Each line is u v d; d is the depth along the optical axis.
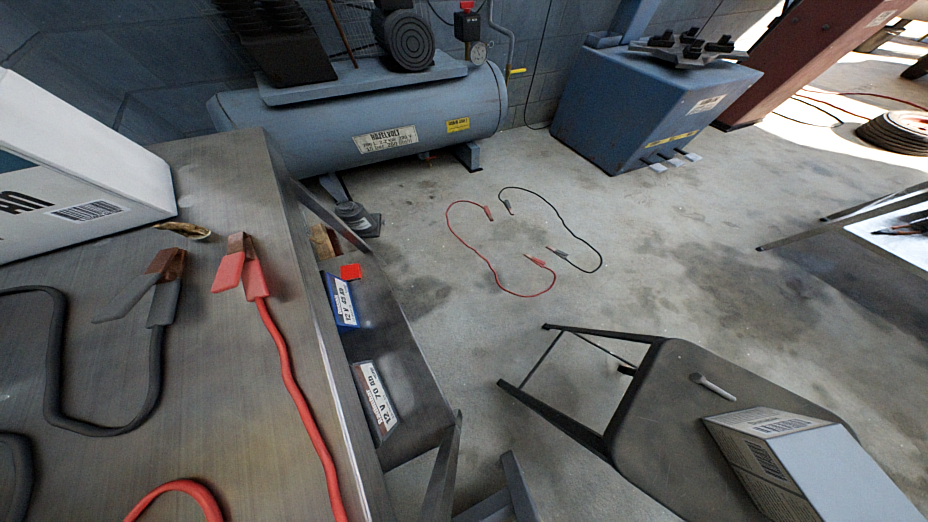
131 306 0.216
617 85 1.210
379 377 0.705
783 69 1.483
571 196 1.435
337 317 0.681
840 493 0.224
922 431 0.809
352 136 1.021
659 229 1.297
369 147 1.093
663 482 0.283
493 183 1.494
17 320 0.243
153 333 0.230
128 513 0.168
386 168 1.566
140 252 0.290
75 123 0.274
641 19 1.180
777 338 0.978
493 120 1.226
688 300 1.067
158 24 0.808
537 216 1.342
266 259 0.286
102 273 0.273
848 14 1.229
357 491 0.175
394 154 1.216
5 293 0.257
